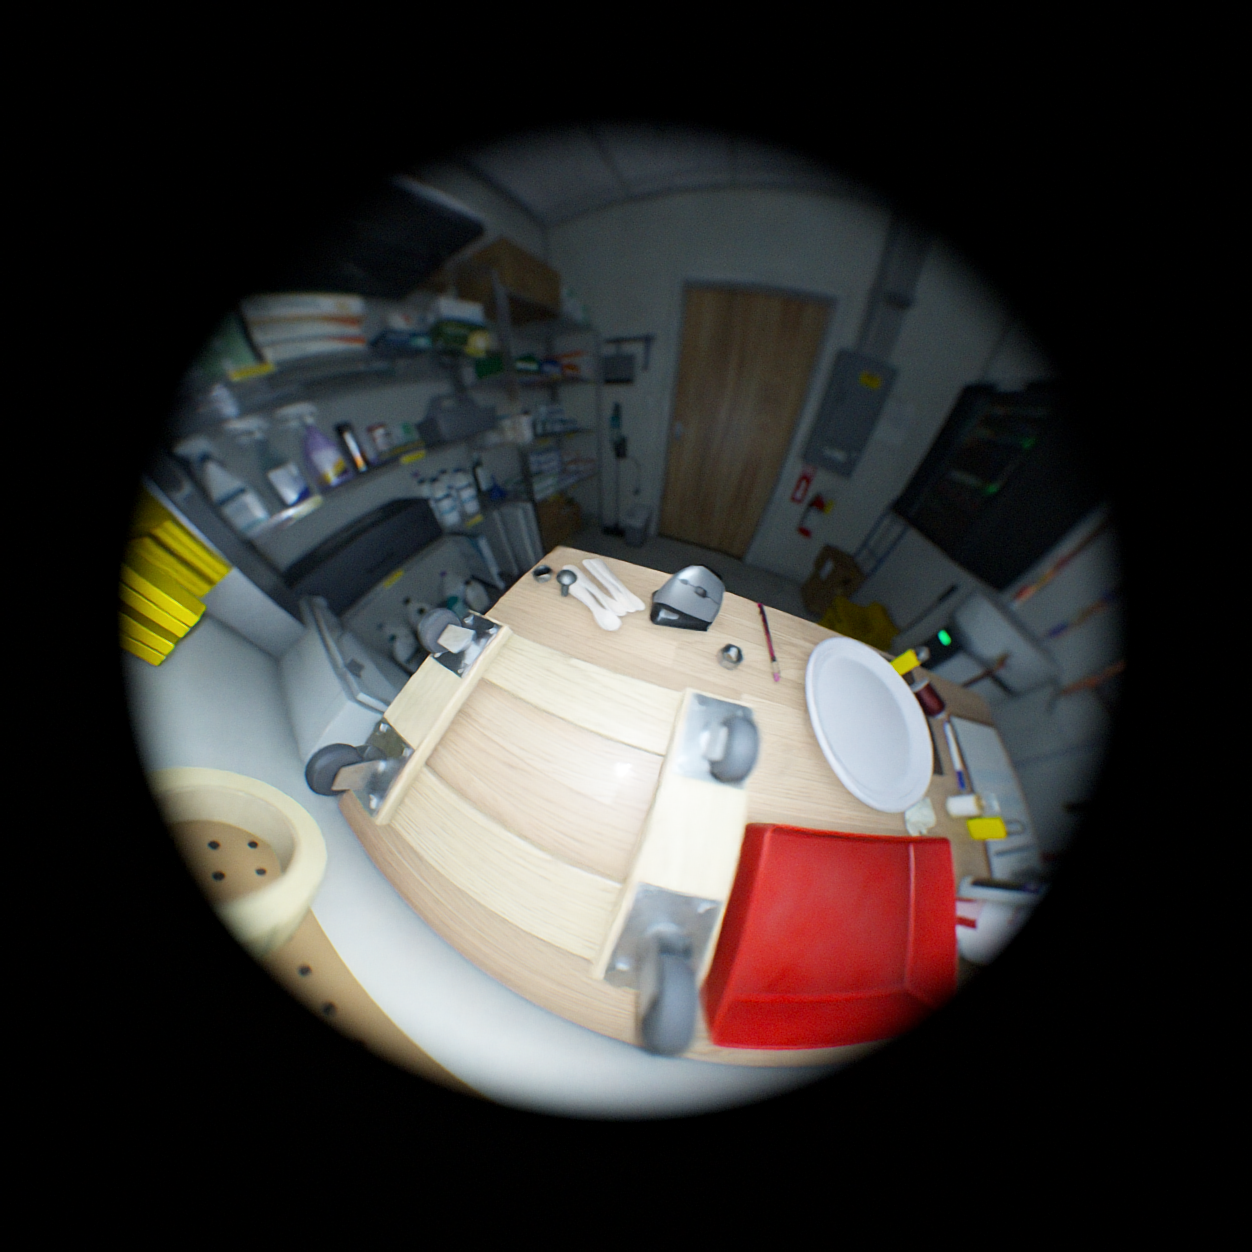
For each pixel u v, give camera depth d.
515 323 0.684
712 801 0.142
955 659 0.353
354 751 0.106
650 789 0.177
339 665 0.218
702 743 0.170
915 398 0.482
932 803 0.112
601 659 0.270
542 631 0.294
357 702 0.191
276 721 0.112
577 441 1.654
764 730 0.211
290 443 0.267
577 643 0.284
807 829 0.108
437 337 0.363
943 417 0.439
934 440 0.406
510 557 1.323
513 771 0.179
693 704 0.195
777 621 0.320
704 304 0.676
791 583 1.773
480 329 0.442
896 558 0.980
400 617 0.986
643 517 1.974
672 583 0.285
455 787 0.159
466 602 1.146
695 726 0.183
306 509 0.279
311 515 0.434
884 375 0.476
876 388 0.544
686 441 1.430
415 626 0.942
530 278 0.419
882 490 0.940
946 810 0.099
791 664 0.267
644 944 0.067
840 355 0.549
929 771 0.126
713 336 0.814
